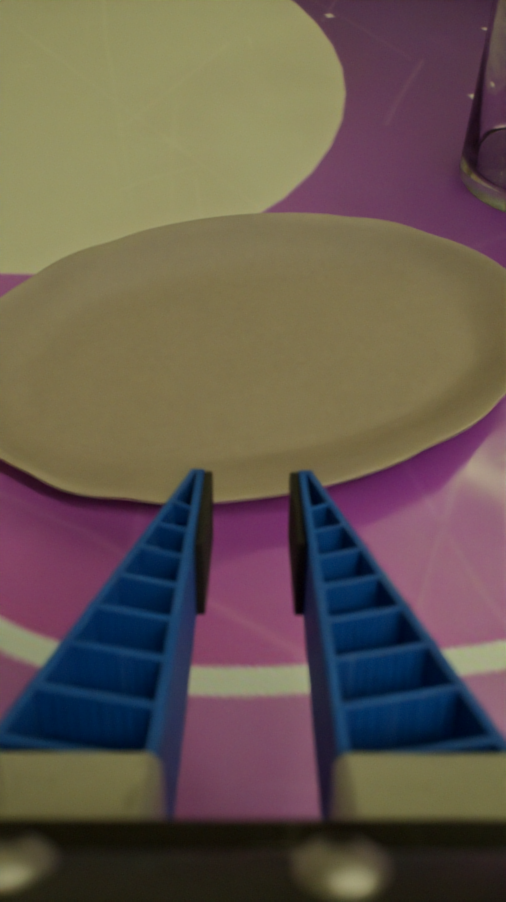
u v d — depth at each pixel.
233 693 0.234
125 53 0.432
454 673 0.104
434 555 0.264
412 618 0.116
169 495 0.246
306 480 0.166
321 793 0.109
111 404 0.282
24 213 0.352
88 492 0.245
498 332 0.304
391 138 0.400
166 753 0.098
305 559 0.144
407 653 0.109
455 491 0.279
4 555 0.255
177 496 0.157
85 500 0.269
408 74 0.435
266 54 0.439
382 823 0.065
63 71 0.419
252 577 0.256
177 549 0.145
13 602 0.246
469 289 0.318
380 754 0.085
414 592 0.255
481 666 0.242
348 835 0.064
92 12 0.456
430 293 0.321
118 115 0.399
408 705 0.100
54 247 0.340
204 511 0.153
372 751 0.102
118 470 0.261
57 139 0.384
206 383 0.291
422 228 0.360
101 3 0.462
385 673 0.110
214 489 0.249
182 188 0.368
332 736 0.096
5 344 0.288
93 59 0.427
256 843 0.063
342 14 0.470
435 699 0.101
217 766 0.222
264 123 0.401
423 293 0.321
